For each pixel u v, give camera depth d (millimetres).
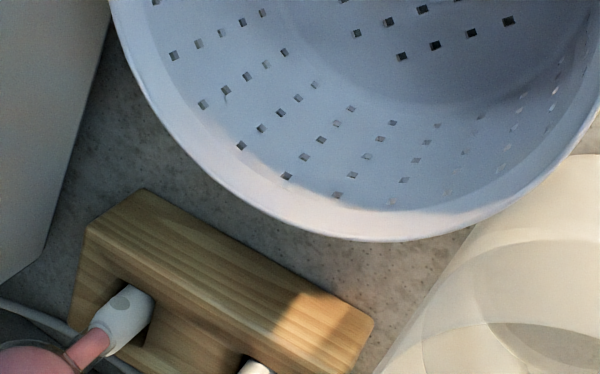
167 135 362
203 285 336
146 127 365
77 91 337
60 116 337
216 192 364
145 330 372
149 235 352
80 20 306
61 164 365
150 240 349
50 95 319
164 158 369
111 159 383
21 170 335
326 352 326
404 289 342
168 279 336
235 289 340
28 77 297
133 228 352
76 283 362
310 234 351
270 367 332
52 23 290
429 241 327
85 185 398
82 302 366
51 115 330
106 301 358
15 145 318
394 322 352
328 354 326
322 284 361
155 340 355
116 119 371
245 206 360
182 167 366
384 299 349
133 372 433
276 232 359
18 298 461
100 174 391
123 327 334
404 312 348
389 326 354
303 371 325
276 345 325
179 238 356
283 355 326
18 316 463
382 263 342
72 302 369
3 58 275
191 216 372
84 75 335
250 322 328
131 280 345
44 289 447
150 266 338
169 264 340
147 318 352
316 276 360
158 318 348
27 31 278
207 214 372
